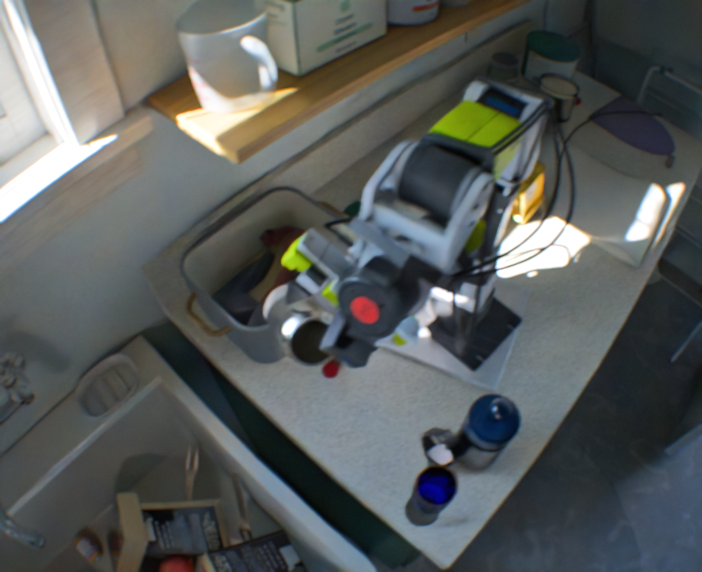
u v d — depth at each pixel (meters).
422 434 0.693
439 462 0.670
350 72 0.618
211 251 0.819
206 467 1.045
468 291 0.686
